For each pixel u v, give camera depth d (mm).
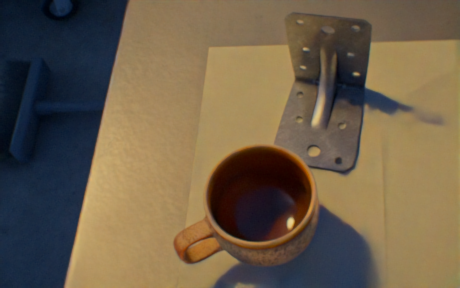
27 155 1486
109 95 489
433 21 479
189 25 513
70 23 1729
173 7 526
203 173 441
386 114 443
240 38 498
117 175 451
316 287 388
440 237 392
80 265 419
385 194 412
